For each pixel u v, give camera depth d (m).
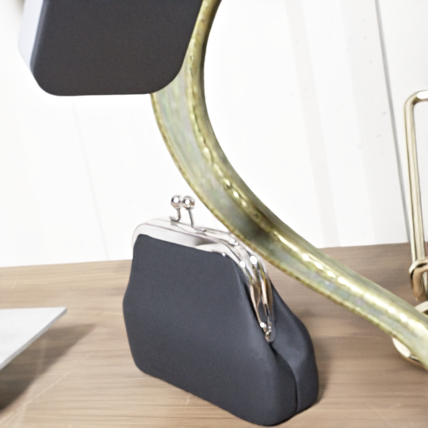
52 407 0.391
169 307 0.367
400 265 0.473
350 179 0.511
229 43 0.531
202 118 0.216
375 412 0.338
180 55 0.133
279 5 0.514
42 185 0.602
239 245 0.338
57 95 0.129
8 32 0.576
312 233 0.549
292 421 0.343
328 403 0.351
